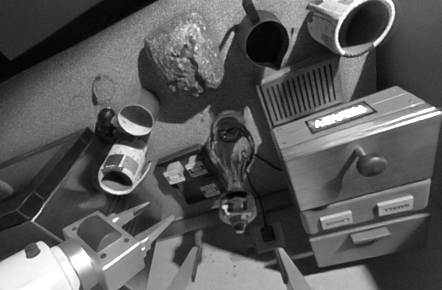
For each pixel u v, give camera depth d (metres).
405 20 0.454
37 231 0.423
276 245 0.650
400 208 0.373
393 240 0.424
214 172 0.730
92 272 0.249
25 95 0.578
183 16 0.445
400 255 0.529
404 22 0.458
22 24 0.569
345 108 0.350
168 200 0.808
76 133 0.602
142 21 0.485
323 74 0.514
